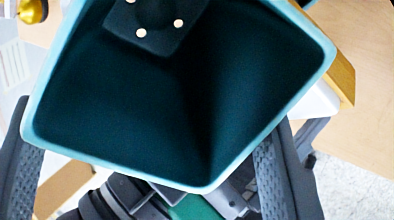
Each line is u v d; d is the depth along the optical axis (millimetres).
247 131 123
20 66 1559
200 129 151
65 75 129
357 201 1410
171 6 159
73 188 2498
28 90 1686
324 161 1411
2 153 94
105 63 152
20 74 1581
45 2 525
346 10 282
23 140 100
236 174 761
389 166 342
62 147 101
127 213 194
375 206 1352
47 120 105
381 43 275
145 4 155
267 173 116
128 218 193
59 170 2255
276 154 111
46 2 527
